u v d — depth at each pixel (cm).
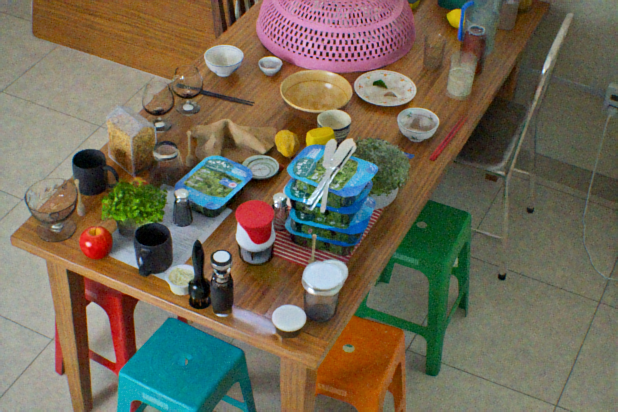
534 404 329.4
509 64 334.3
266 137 300.9
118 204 262.6
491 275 371.2
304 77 312.1
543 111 394.7
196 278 247.3
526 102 395.8
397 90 319.5
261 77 322.9
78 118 427.7
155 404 273.6
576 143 396.4
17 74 449.2
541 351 345.9
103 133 421.1
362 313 334.4
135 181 276.9
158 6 434.1
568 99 386.7
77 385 308.4
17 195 391.7
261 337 246.3
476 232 362.3
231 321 249.5
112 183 284.0
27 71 451.1
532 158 379.9
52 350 337.4
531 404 329.4
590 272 374.2
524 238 386.0
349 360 281.5
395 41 329.2
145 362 277.8
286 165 292.5
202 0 423.9
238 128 290.7
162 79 449.8
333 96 311.8
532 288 367.3
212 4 352.8
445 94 320.5
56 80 446.8
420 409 326.7
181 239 269.1
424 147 301.0
